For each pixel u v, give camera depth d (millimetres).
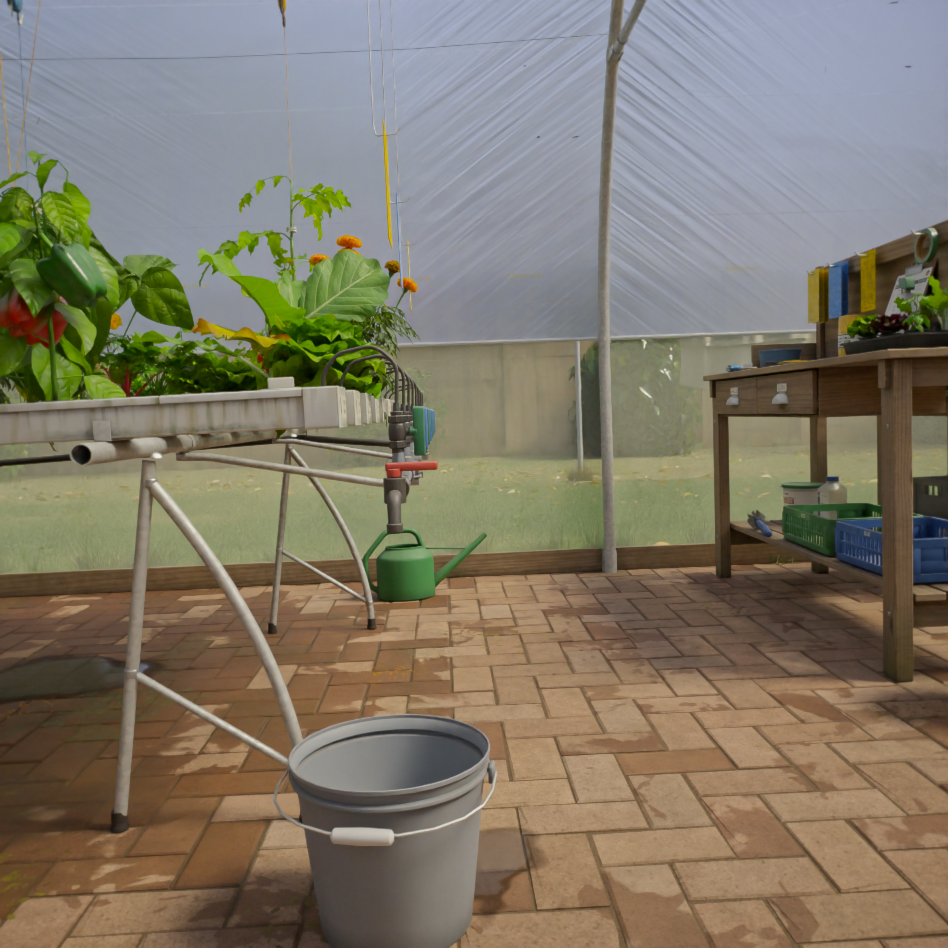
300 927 1231
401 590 3329
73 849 1479
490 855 1401
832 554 2688
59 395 1516
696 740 1856
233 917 1258
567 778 1694
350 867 1116
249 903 1292
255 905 1286
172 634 2957
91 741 1990
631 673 2334
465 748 1300
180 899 1311
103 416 1304
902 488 2142
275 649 2714
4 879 1384
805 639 2603
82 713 2173
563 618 2973
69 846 1490
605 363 3697
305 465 2882
